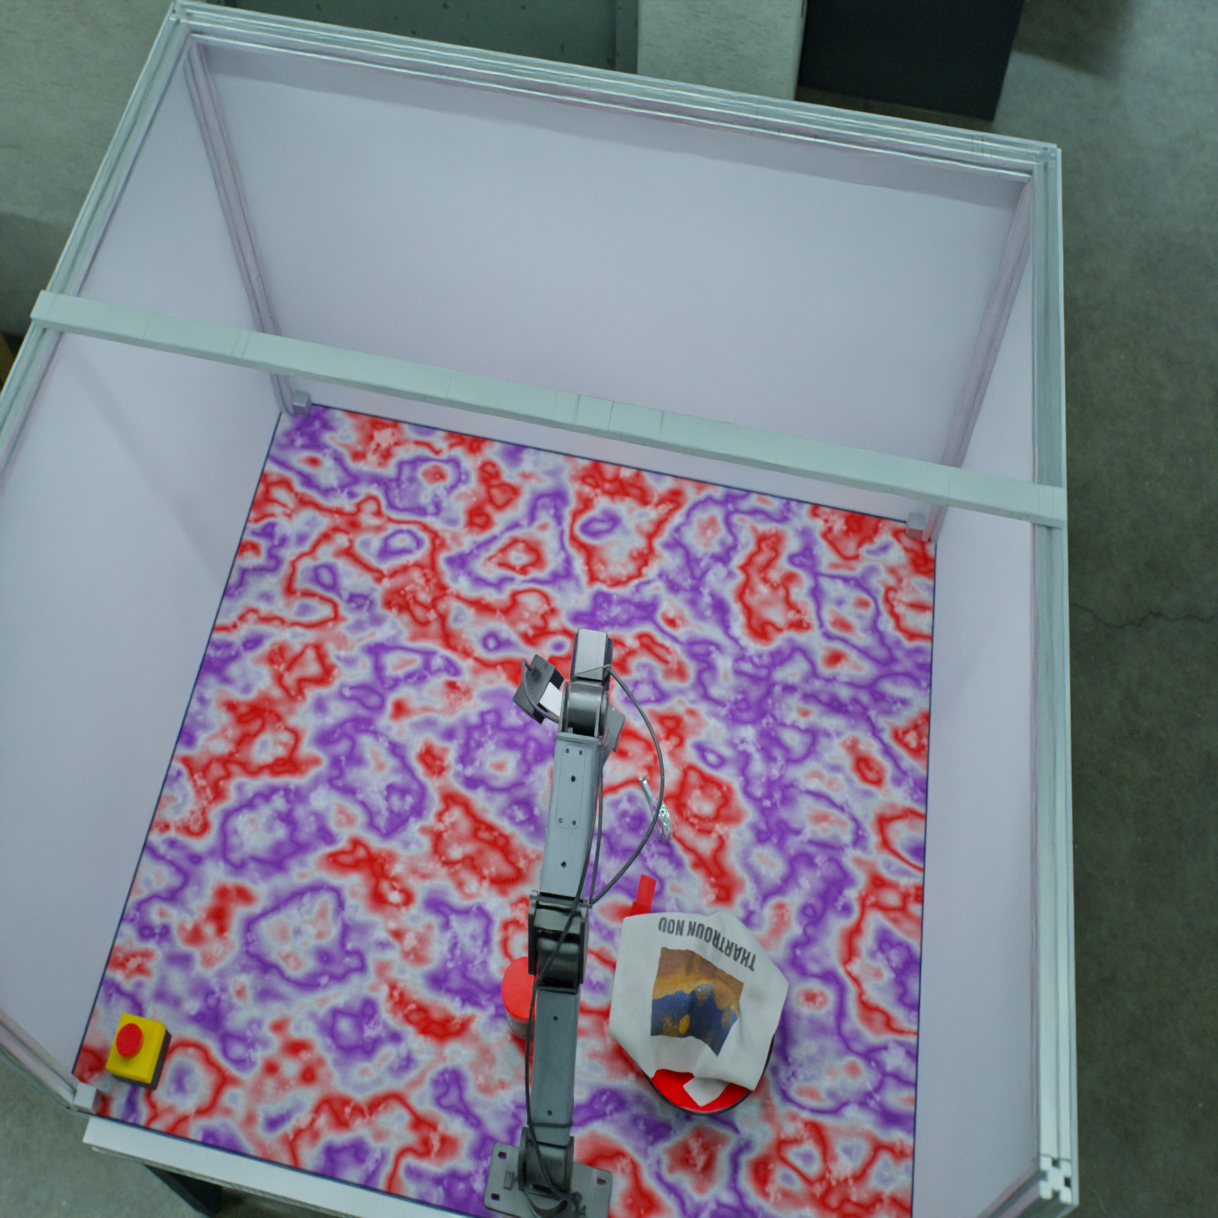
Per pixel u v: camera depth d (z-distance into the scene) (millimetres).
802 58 3944
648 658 2225
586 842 1634
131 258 1813
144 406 1905
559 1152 1729
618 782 2124
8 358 3058
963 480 1463
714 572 2300
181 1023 1955
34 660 1682
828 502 2355
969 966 1659
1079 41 3972
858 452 1480
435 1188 1850
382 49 1808
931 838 2033
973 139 1724
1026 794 1472
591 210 1970
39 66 2746
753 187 1873
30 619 1661
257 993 1974
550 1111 1723
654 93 1776
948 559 2182
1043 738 1340
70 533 1735
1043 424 1517
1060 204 1671
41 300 1587
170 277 1940
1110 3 4049
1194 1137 2561
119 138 1733
